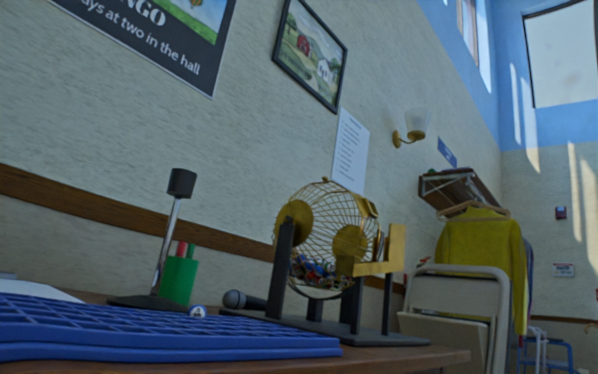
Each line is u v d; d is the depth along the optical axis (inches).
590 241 141.76
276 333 14.22
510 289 61.49
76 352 7.35
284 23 51.49
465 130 127.55
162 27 36.81
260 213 46.24
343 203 62.10
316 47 58.02
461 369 55.79
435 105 103.74
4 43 25.85
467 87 134.79
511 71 186.11
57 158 28.58
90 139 30.84
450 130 113.43
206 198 39.91
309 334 15.81
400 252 25.99
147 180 34.77
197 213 38.88
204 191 39.77
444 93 111.33
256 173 46.17
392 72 81.78
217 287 40.29
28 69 26.90
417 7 98.72
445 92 112.23
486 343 54.35
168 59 37.21
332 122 61.08
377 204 71.92
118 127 32.88
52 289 21.34
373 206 28.49
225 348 10.83
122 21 33.33
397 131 80.67
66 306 11.51
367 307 65.82
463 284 62.41
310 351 13.52
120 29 33.16
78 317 9.75
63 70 29.10
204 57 40.85
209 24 41.69
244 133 45.04
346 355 15.72
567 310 139.75
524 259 76.70
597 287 135.57
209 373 9.12
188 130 38.74
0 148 25.22
